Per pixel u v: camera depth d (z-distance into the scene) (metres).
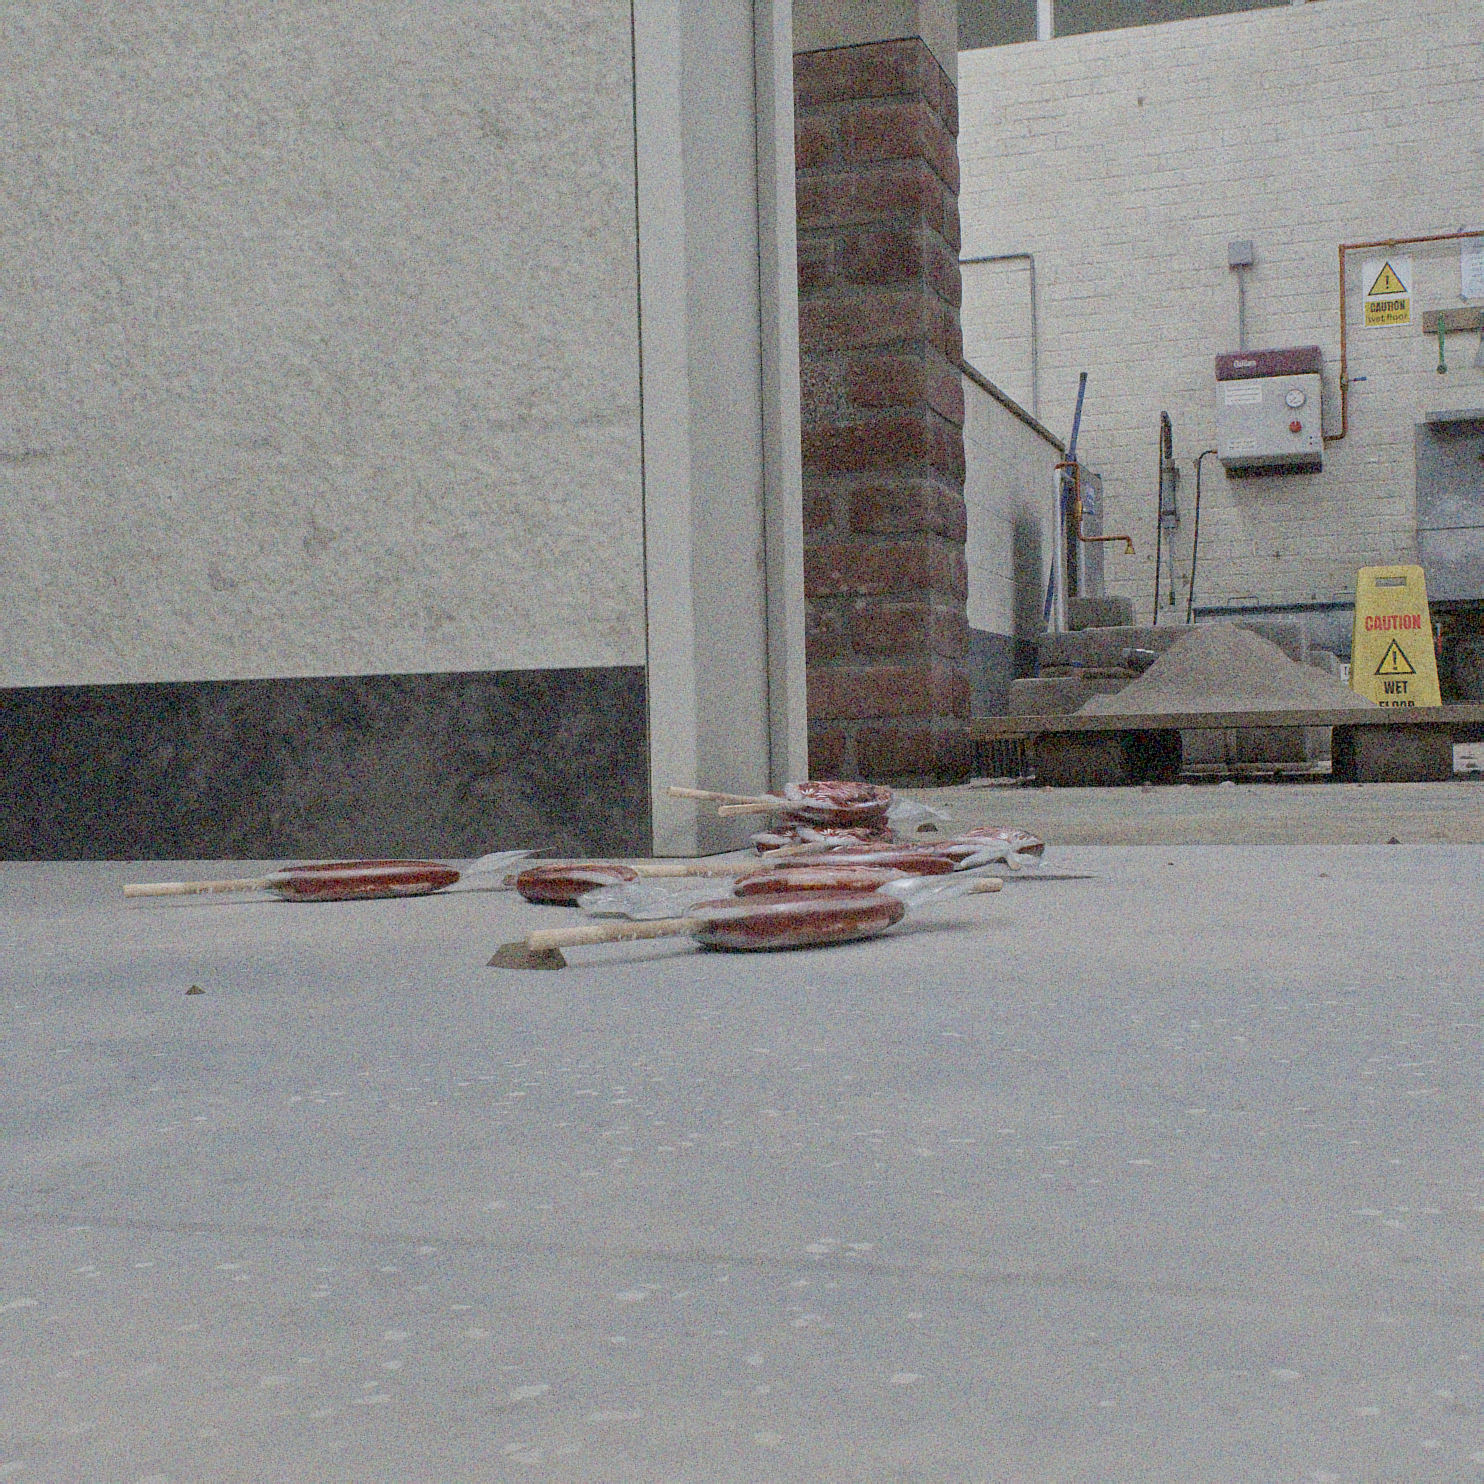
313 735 1.078
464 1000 0.456
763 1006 0.434
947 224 2.506
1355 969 0.479
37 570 1.134
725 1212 0.244
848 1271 0.216
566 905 0.725
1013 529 7.804
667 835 1.014
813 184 2.427
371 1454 0.163
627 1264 0.220
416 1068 0.360
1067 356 8.942
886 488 2.399
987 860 0.817
